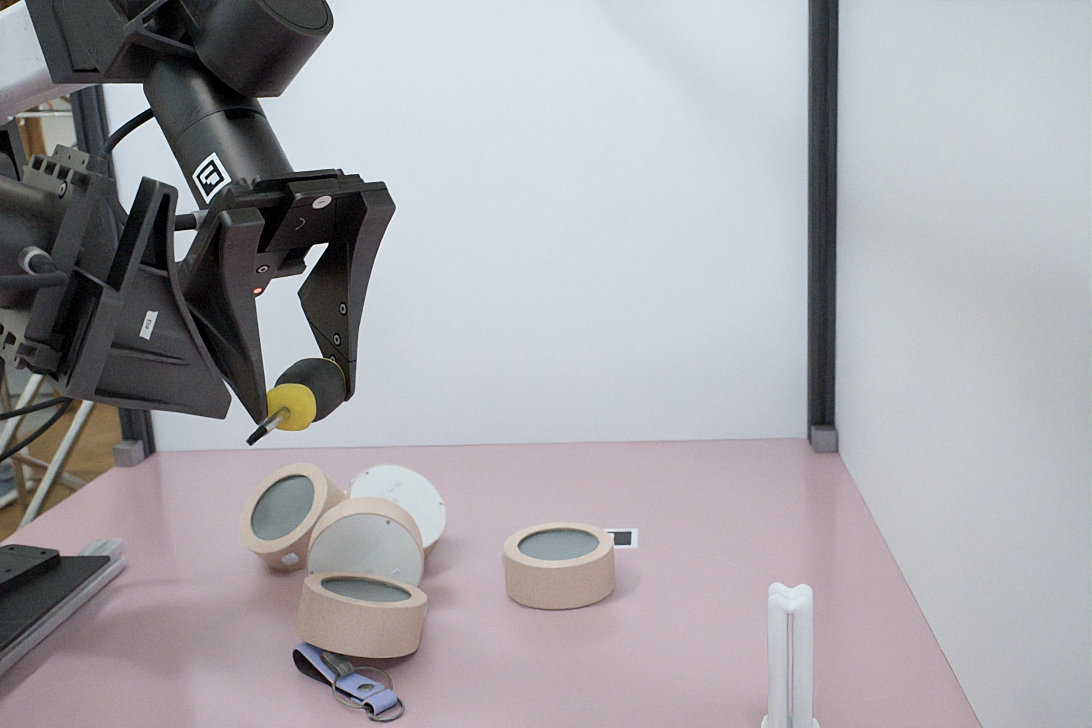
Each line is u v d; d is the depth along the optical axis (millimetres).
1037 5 567
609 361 1330
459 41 1256
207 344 588
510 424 1363
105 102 1316
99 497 1255
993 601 676
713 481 1196
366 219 577
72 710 794
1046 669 583
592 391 1342
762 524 1068
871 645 823
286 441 1399
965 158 708
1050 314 561
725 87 1238
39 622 910
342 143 1298
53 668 858
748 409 1327
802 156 1248
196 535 1121
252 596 969
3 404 2724
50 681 838
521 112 1268
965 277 716
